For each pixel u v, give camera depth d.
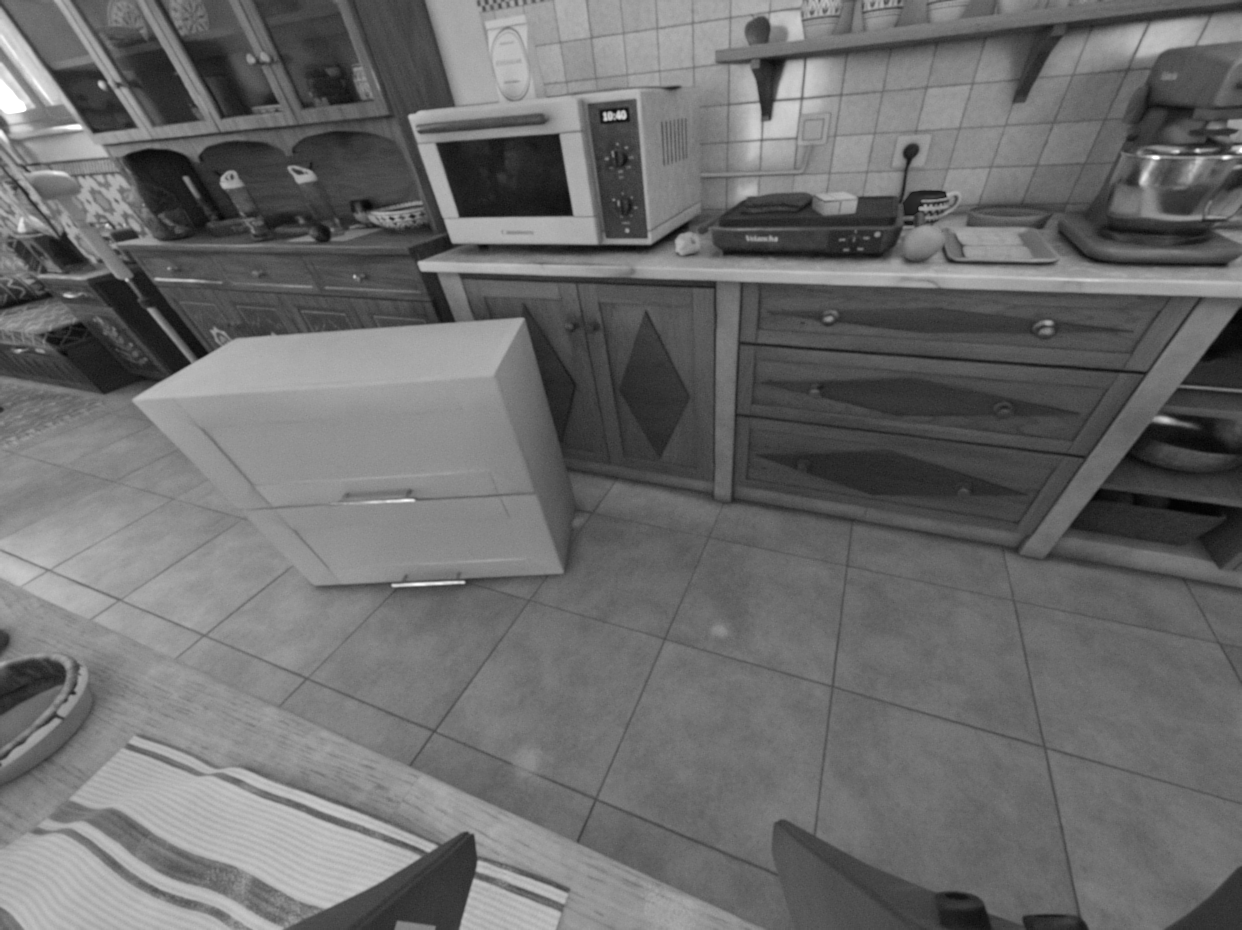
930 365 1.132
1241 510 1.199
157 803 0.302
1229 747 0.981
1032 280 0.916
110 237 2.482
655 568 1.469
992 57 1.169
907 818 0.925
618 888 0.271
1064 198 1.294
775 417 1.379
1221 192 0.828
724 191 1.564
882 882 0.079
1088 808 0.917
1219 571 1.258
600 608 1.366
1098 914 0.802
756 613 1.316
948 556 1.424
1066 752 0.995
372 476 1.198
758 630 1.273
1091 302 0.945
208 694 0.385
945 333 1.082
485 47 1.526
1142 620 1.217
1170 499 1.388
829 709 1.100
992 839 0.891
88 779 0.340
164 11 1.501
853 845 0.898
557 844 0.290
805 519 1.591
